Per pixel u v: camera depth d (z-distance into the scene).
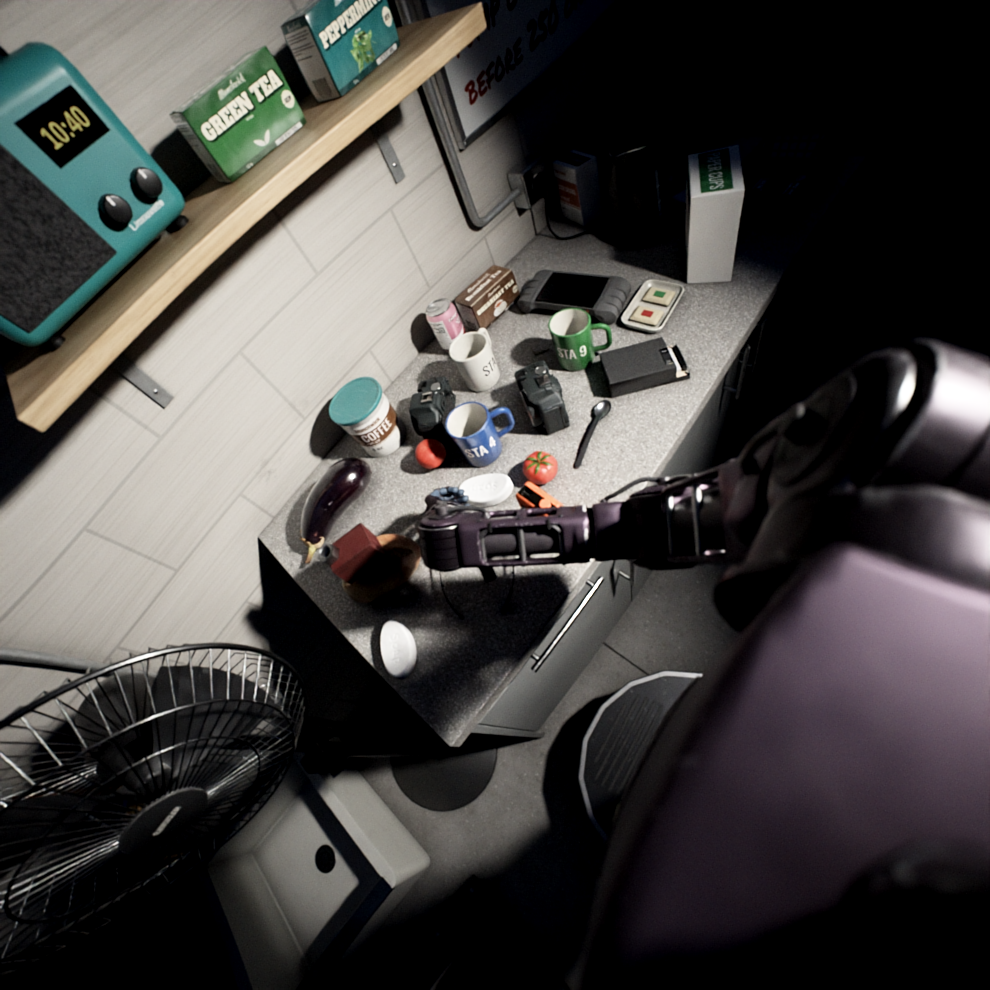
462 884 1.284
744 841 0.090
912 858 0.080
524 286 1.047
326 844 1.428
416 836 1.394
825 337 1.697
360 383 0.875
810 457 0.165
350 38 0.517
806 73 2.548
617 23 0.979
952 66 2.143
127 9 0.477
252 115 0.494
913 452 0.132
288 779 1.442
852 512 0.135
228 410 0.790
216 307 0.687
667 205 0.933
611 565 0.960
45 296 0.426
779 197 0.882
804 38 2.720
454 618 0.730
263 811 1.422
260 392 0.820
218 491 0.850
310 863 1.414
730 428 1.317
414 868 1.241
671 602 1.472
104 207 0.423
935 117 2.031
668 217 0.956
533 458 0.763
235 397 0.788
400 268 0.906
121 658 0.842
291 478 0.967
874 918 0.079
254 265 0.698
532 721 1.165
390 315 0.949
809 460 0.165
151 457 0.722
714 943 0.085
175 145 0.548
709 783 0.097
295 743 0.628
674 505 0.413
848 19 2.636
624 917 0.091
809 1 2.890
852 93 2.319
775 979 0.080
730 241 0.777
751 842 0.090
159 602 0.855
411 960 1.231
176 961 1.340
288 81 0.599
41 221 0.404
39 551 0.652
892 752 0.088
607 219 0.989
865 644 0.098
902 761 0.087
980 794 0.082
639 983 0.086
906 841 0.082
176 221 0.497
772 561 0.143
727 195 0.707
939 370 0.134
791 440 0.182
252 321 0.743
